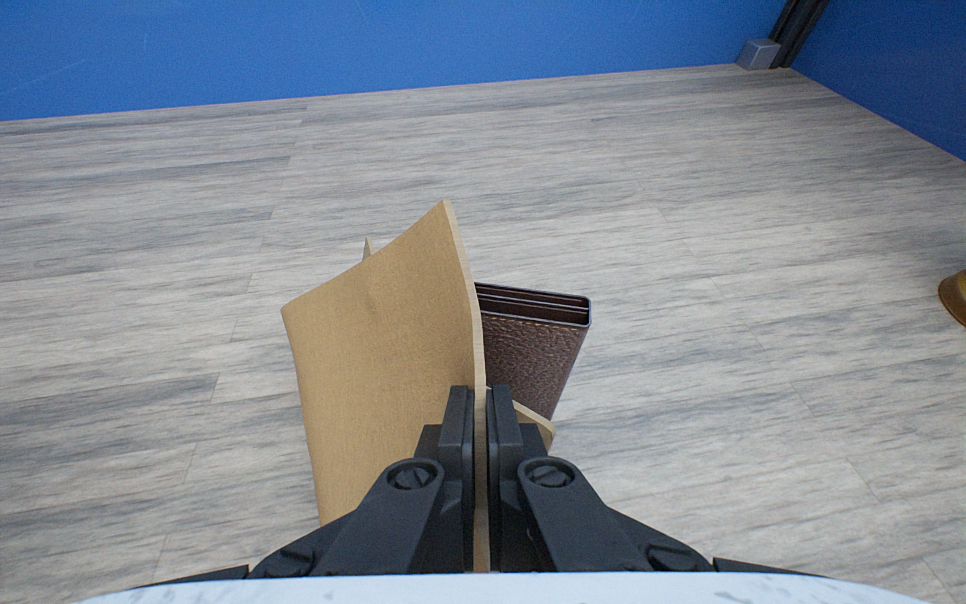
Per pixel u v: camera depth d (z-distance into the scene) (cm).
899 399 24.6
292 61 52.7
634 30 56.7
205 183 42.0
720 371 26.1
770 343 27.5
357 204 39.1
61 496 21.5
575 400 24.9
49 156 46.3
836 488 21.3
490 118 51.4
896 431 23.3
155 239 36.0
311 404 19.2
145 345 28.1
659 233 35.6
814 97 54.3
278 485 21.8
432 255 12.3
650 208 38.1
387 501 5.8
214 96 54.6
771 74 60.0
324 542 5.7
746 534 19.9
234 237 36.0
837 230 35.5
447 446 7.2
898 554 19.3
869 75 50.8
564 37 55.9
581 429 23.6
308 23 49.6
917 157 43.6
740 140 46.6
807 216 36.9
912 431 23.3
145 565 19.4
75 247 35.4
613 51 58.6
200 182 42.2
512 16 52.7
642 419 24.0
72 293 31.6
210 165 44.5
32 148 47.7
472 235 35.7
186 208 39.1
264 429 23.9
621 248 34.3
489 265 33.1
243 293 31.4
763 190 39.8
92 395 25.6
